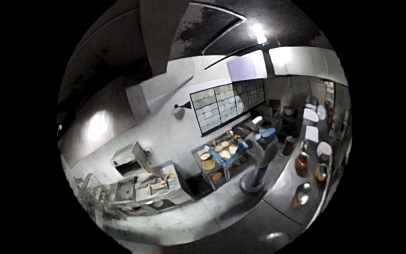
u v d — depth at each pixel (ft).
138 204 3.000
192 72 5.230
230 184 5.837
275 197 0.942
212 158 5.684
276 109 9.024
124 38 0.930
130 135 4.328
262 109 8.480
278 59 2.862
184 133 5.997
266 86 9.208
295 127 6.431
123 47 1.256
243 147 3.450
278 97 8.249
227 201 4.528
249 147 3.455
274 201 0.874
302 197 0.469
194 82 5.467
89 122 1.210
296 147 1.701
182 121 5.744
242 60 4.797
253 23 1.492
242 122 8.305
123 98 1.854
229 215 3.431
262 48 4.136
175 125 5.592
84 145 1.032
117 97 1.740
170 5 0.404
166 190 3.853
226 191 5.353
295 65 2.141
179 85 5.102
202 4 0.733
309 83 3.758
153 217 3.400
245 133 6.536
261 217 0.703
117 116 1.857
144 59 2.840
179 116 5.579
